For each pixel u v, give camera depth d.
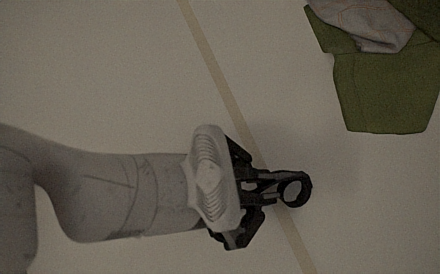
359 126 0.527
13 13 0.586
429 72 0.546
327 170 0.512
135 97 0.541
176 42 0.571
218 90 0.547
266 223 0.488
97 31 0.575
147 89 0.546
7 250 0.205
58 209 0.278
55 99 0.539
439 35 0.549
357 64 0.540
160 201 0.297
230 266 0.471
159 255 0.474
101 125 0.527
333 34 0.575
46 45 0.566
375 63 0.544
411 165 0.516
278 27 0.582
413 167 0.515
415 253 0.479
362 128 0.527
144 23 0.581
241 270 0.470
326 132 0.529
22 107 0.534
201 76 0.554
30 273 0.464
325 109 0.540
